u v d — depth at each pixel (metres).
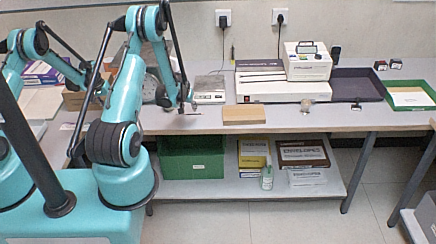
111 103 0.754
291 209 2.014
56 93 1.740
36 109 1.631
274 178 1.964
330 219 1.941
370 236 1.834
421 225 1.630
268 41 1.879
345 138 2.352
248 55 1.942
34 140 0.681
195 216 2.008
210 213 2.021
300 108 1.556
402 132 2.310
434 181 2.117
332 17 1.771
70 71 1.143
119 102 0.753
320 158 2.020
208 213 2.022
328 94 1.537
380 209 1.973
